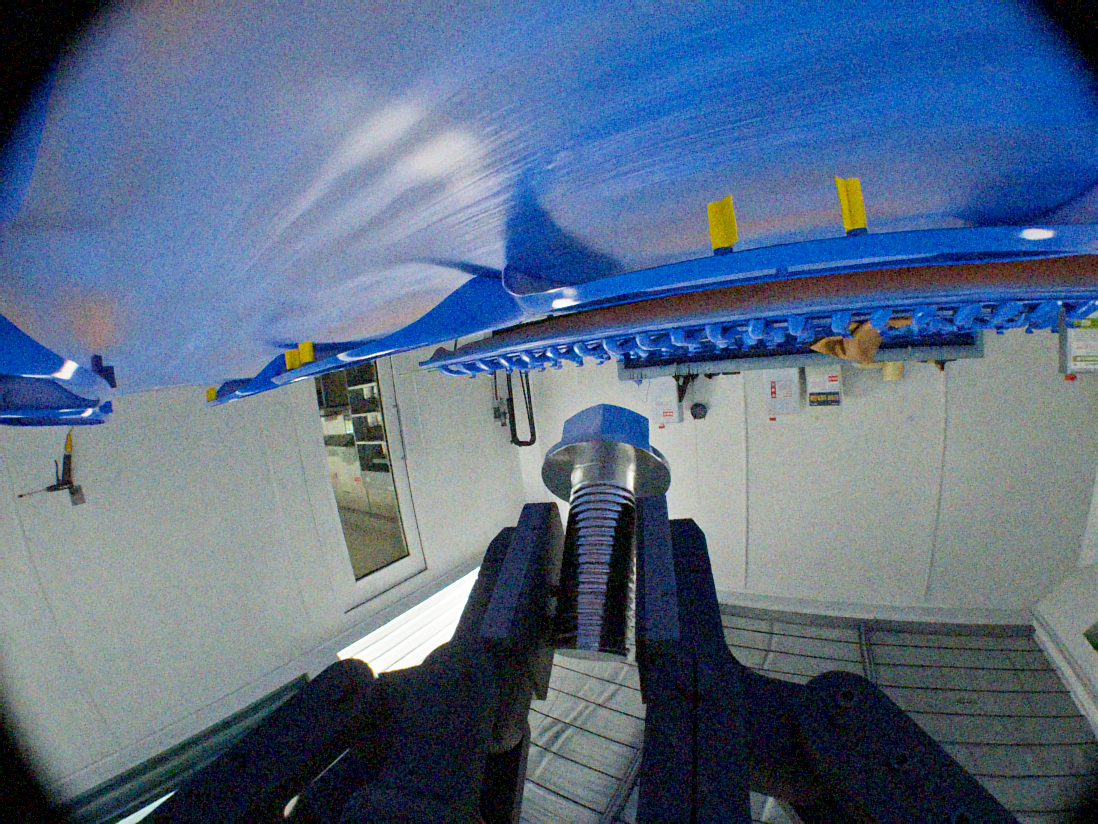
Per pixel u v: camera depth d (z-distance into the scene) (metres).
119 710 0.915
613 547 0.079
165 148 0.093
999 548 1.676
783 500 2.343
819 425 2.160
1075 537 1.410
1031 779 0.782
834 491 2.170
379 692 0.052
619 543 0.079
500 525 2.992
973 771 0.943
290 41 0.073
